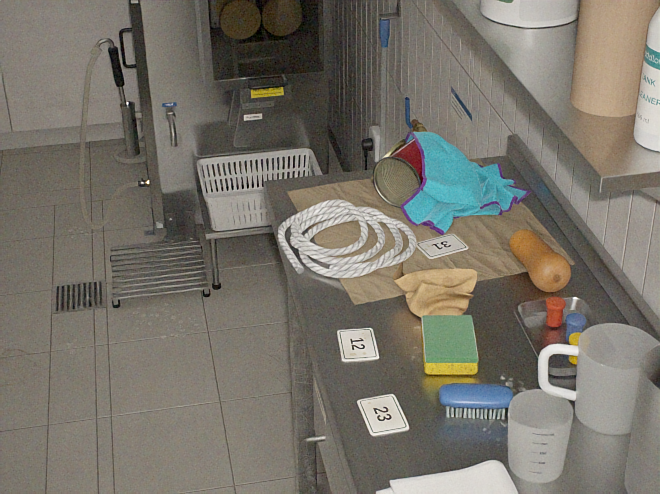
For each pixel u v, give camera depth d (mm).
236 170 3304
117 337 3035
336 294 1652
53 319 3112
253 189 3337
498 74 2087
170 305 3159
